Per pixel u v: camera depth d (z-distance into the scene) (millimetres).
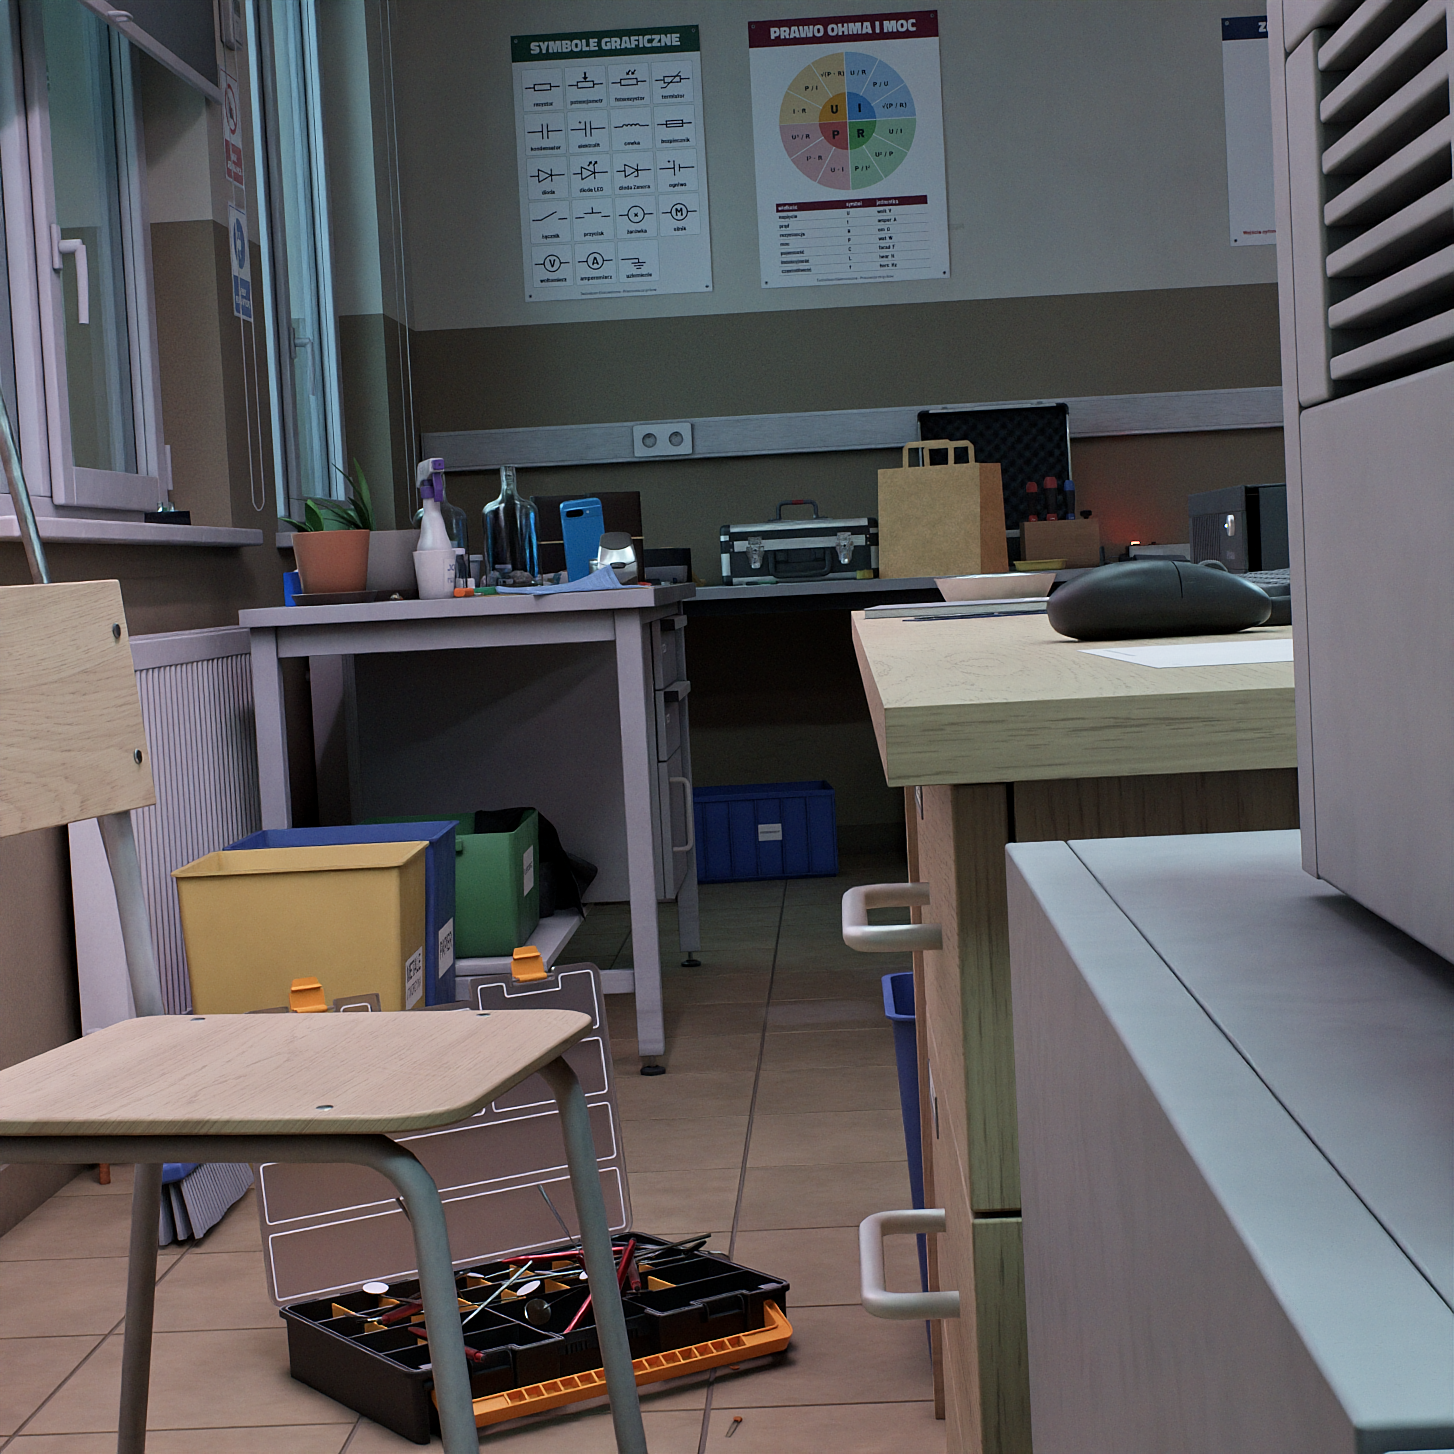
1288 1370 295
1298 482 611
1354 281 570
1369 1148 368
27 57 4065
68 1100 1731
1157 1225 420
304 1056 1848
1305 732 619
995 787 837
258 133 5812
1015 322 6993
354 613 4076
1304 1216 333
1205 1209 360
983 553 6232
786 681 7078
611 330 7037
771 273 7006
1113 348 6987
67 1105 1713
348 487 6532
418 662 4792
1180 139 6946
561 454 7009
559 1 6988
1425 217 475
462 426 7070
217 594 4651
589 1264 1978
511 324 7047
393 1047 1865
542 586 4253
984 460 6888
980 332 6999
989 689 890
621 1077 4133
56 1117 1677
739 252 7011
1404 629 505
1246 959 540
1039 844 773
